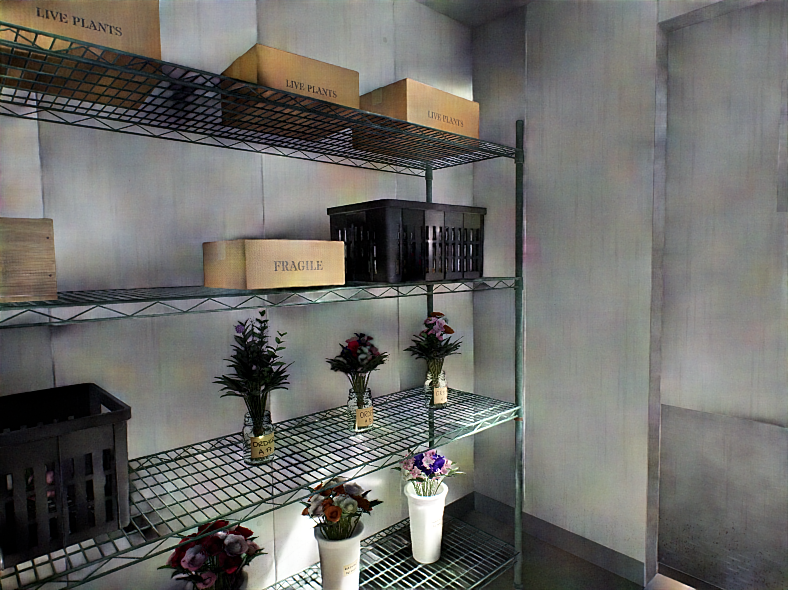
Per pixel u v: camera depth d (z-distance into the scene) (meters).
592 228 1.873
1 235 0.851
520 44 2.056
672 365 1.796
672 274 1.778
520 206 1.709
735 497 1.671
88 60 0.891
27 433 0.855
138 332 1.351
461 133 1.631
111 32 0.953
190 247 1.435
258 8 1.544
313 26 1.679
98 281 1.282
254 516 1.081
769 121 1.545
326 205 1.744
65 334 1.238
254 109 1.214
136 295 1.060
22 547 0.866
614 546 1.881
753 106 1.573
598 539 1.927
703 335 1.716
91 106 1.163
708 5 1.551
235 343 1.539
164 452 1.375
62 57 0.813
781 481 1.574
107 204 1.288
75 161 1.237
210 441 1.469
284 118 1.293
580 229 1.908
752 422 1.623
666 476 1.831
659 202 1.739
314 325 1.732
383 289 1.940
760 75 1.555
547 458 2.075
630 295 1.782
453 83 2.162
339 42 1.752
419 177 2.047
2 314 1.153
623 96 1.760
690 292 1.738
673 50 1.734
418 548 1.735
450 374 2.231
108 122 1.282
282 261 1.223
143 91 1.076
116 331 1.315
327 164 1.740
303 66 1.239
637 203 1.746
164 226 1.384
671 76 1.743
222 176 1.489
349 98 1.329
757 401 1.611
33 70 0.952
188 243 1.431
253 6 1.532
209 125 1.457
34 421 1.114
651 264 1.722
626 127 1.759
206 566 1.205
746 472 1.643
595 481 1.923
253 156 1.553
